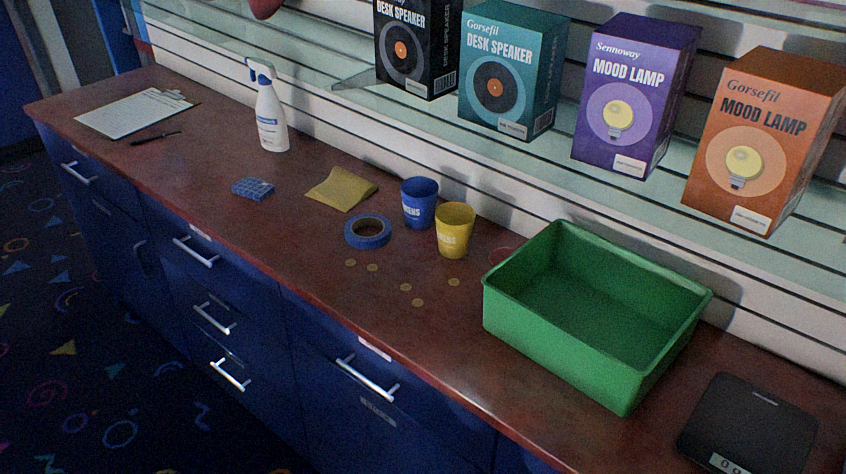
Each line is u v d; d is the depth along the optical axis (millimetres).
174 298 1991
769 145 833
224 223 1531
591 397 1119
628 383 1034
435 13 1138
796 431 1054
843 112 943
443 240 1398
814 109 777
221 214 1560
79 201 2155
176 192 1636
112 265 2273
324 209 1579
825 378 1165
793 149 814
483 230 1513
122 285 2315
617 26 951
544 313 1286
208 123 1936
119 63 2521
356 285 1356
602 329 1252
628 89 948
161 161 1757
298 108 1852
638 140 980
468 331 1251
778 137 821
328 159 1771
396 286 1354
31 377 2285
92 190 2005
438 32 1166
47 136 2038
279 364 1671
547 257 1364
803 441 1040
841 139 964
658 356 1034
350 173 1664
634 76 932
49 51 3237
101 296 2617
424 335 1242
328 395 1551
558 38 1033
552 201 1385
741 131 851
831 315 1101
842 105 833
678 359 1197
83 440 2080
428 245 1467
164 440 2078
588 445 1049
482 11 1065
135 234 1935
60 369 2313
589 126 1017
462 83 1140
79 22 3291
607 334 1241
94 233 2225
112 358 2354
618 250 1262
